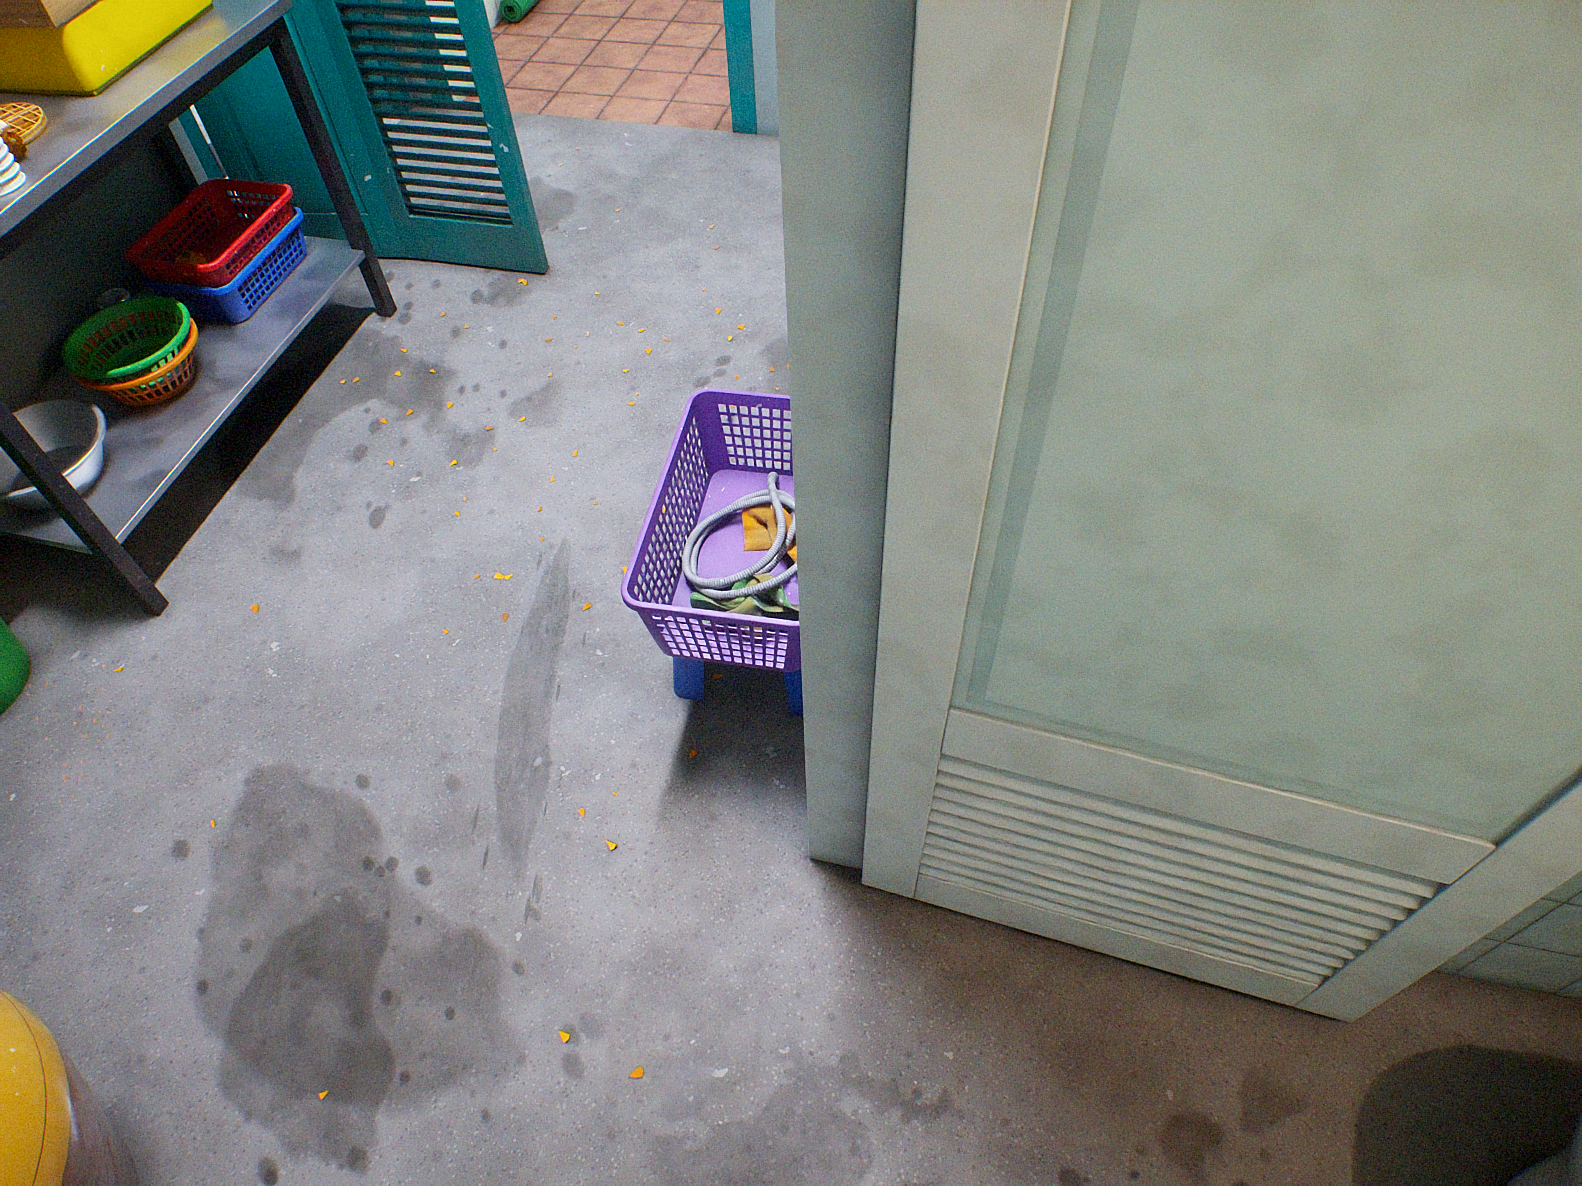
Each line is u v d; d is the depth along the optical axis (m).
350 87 2.329
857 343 0.793
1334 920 1.216
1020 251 0.650
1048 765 1.127
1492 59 0.483
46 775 1.751
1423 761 0.919
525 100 3.270
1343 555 0.762
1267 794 1.038
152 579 2.030
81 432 1.977
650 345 2.452
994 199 0.628
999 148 0.601
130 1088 1.424
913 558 0.923
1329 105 0.525
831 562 1.016
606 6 3.726
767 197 2.854
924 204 0.646
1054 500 0.814
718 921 1.568
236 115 2.408
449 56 2.212
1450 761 0.907
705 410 1.747
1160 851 1.209
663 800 1.699
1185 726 0.993
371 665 1.884
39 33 1.619
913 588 0.957
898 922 1.560
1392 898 1.127
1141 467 0.759
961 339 0.719
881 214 0.699
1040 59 0.554
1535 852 0.970
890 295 0.750
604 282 2.619
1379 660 0.836
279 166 2.513
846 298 0.762
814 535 0.990
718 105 3.206
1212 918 1.301
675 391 2.343
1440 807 0.965
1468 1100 1.371
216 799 1.716
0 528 1.859
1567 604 0.728
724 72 3.352
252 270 2.205
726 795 1.702
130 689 1.863
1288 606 0.822
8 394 2.069
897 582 0.957
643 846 1.649
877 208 0.696
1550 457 0.641
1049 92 0.566
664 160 2.999
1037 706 1.047
